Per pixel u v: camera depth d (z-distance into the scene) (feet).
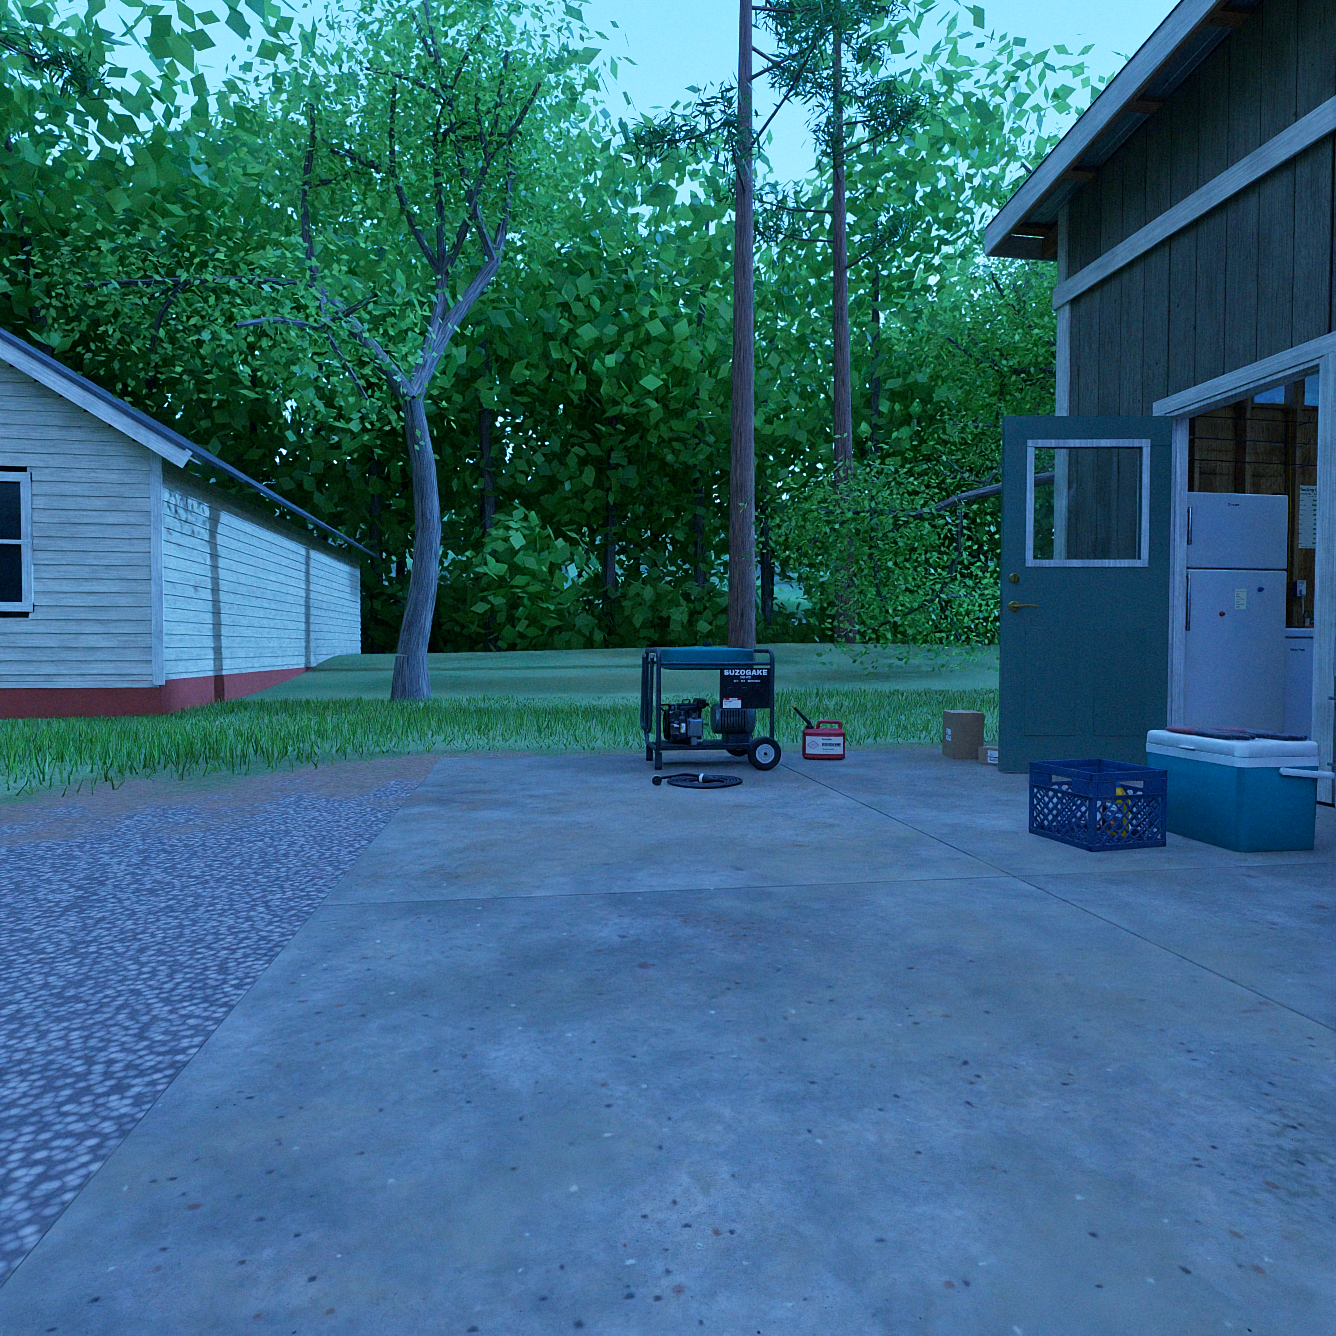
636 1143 4.055
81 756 17.508
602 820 11.588
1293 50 13.367
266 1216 3.529
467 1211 3.563
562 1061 4.854
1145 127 16.605
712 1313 3.022
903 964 6.353
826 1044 5.070
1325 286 12.830
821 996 5.767
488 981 6.010
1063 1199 3.651
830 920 7.372
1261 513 16.838
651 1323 2.976
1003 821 11.593
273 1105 4.381
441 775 15.585
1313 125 12.877
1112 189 17.555
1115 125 16.892
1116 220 17.436
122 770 16.060
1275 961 6.435
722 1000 5.698
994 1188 3.724
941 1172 3.837
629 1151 3.990
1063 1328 2.959
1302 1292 3.128
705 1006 5.602
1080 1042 5.105
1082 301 18.519
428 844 10.158
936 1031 5.246
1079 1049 5.016
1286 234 13.494
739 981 6.022
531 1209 3.577
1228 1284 3.166
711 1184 3.747
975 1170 3.852
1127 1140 4.090
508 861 9.365
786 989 5.884
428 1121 4.238
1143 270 16.663
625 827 11.143
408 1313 3.018
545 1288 3.137
